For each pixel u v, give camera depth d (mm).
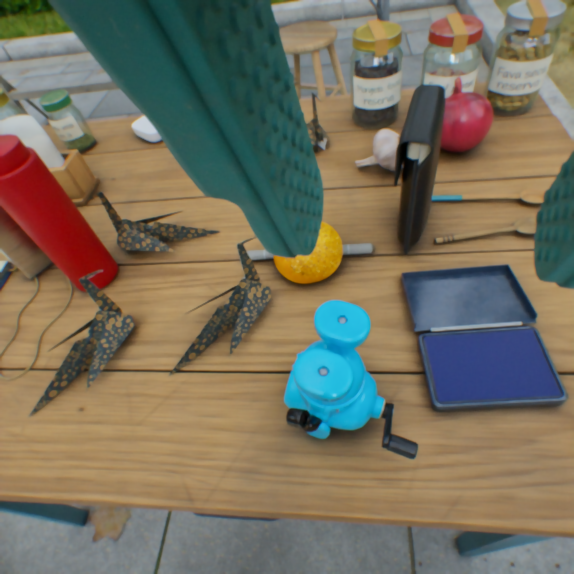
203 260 469
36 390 386
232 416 342
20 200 354
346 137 591
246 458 318
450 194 481
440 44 491
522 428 303
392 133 491
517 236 424
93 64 3123
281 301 413
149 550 943
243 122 50
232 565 901
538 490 276
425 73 527
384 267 423
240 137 52
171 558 927
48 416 366
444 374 326
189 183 572
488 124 484
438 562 852
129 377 381
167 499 306
